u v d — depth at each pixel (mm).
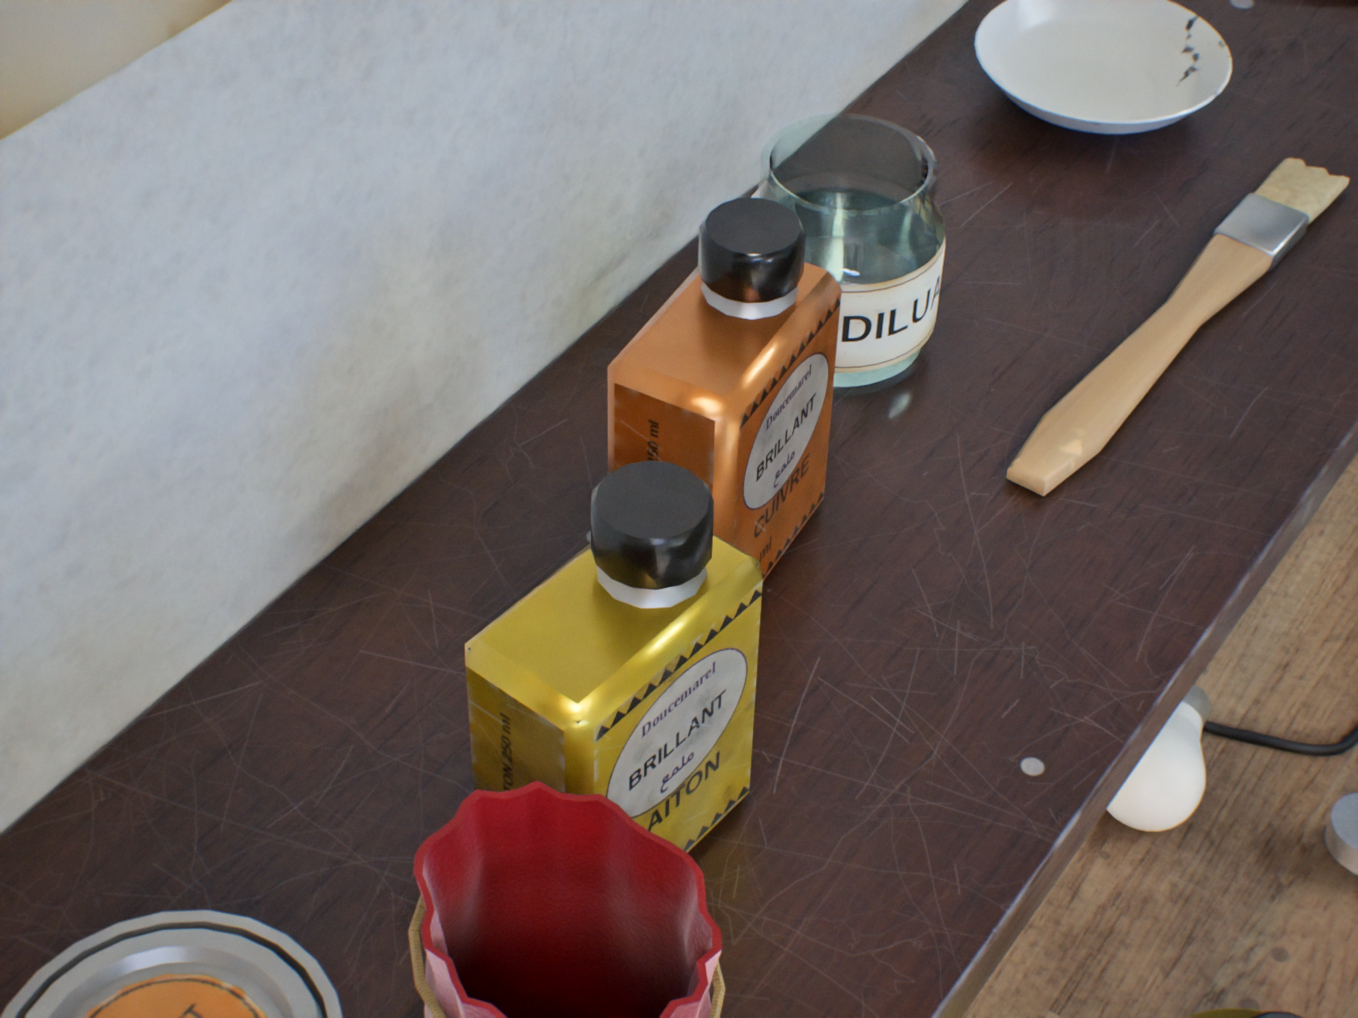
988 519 705
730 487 621
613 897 521
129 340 570
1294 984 1133
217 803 614
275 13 566
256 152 582
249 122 575
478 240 691
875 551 693
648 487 540
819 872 602
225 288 594
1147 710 648
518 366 744
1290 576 1348
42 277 533
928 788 624
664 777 565
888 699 648
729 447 611
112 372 569
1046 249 811
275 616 666
